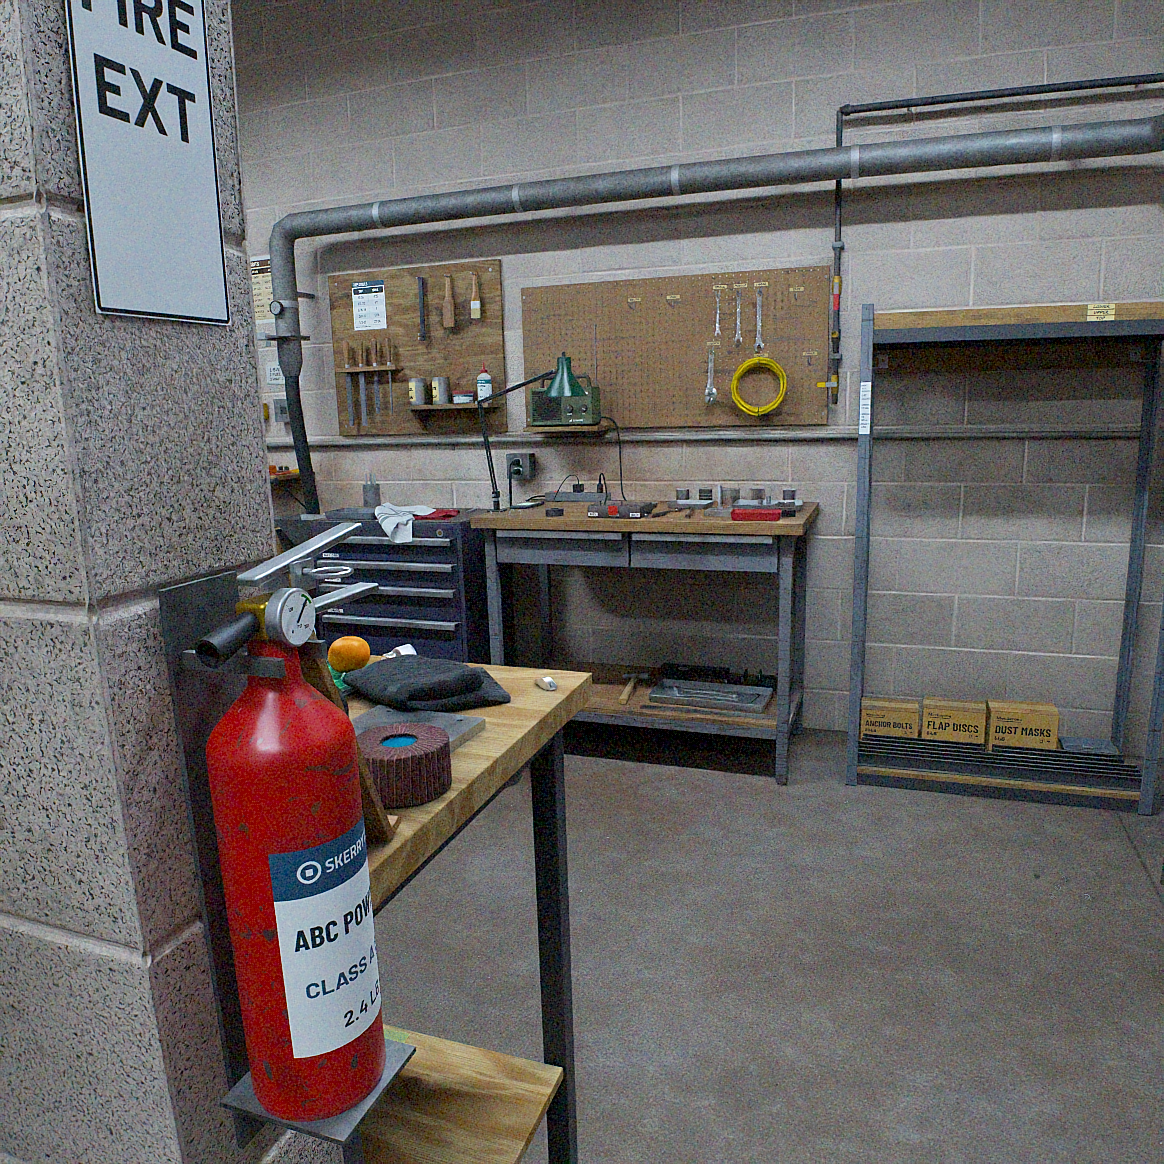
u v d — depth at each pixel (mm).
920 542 3177
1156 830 2534
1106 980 1885
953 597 3177
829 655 3371
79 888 495
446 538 3303
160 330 480
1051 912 2152
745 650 3480
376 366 3689
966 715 3021
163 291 478
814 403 3182
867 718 3138
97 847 482
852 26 2913
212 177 508
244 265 540
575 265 3401
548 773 1217
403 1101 1238
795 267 3110
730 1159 1470
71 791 480
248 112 3750
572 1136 1354
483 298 3535
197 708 514
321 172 3686
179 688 500
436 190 3530
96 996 510
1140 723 3043
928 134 2903
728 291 3205
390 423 3791
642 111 3200
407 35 3440
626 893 2316
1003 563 3096
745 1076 1659
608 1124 1554
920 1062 1674
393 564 3374
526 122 3352
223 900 540
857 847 2515
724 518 2872
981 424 3031
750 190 3131
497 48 3330
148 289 468
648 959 2033
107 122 436
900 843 2528
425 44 3423
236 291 535
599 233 3344
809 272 3098
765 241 3149
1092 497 2956
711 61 3085
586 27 3205
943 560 3162
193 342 504
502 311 3533
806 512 2971
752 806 2797
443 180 3512
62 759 477
